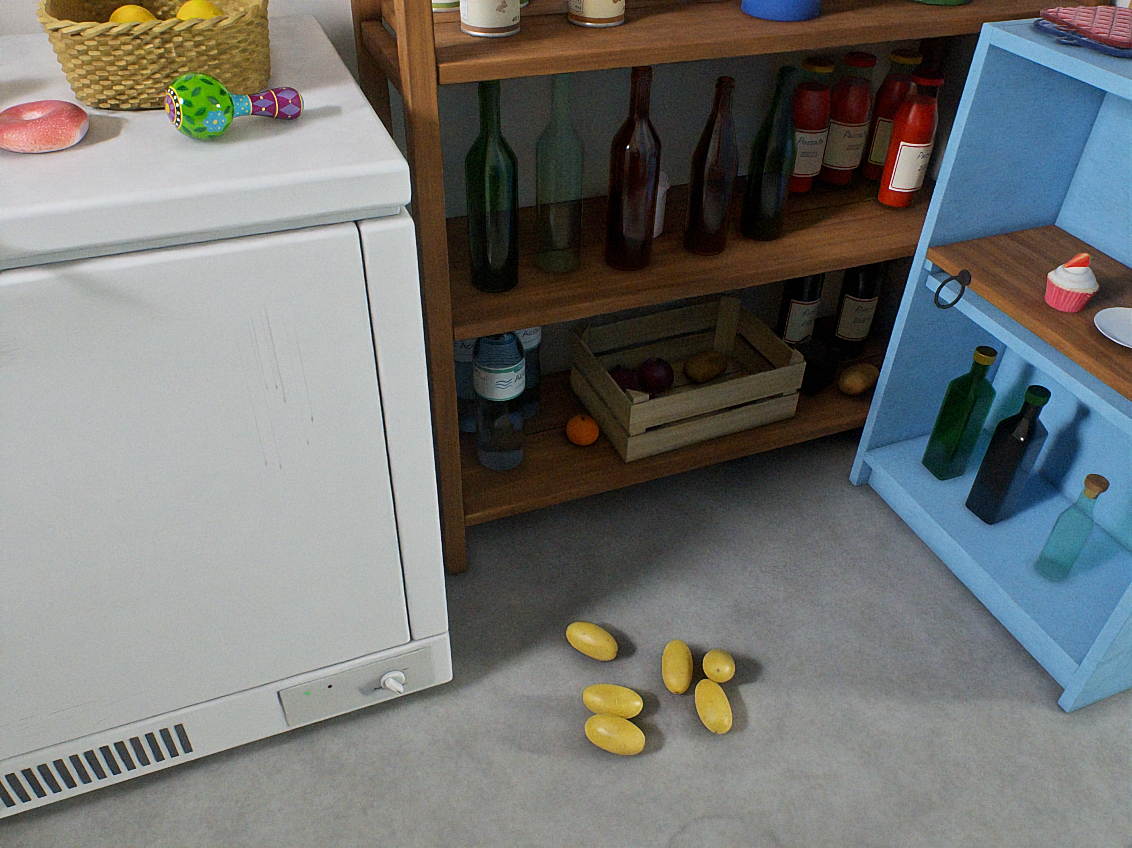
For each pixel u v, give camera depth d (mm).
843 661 1459
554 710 1372
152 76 913
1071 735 1365
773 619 1522
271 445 990
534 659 1444
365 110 959
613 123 1579
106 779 1206
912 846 1224
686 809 1255
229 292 869
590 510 1714
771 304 1979
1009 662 1467
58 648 1046
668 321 1801
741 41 1181
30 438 881
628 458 1619
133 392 893
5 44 1096
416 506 1124
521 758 1308
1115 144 1414
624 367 1826
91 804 1236
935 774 1308
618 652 1459
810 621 1521
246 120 927
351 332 944
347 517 1093
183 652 1123
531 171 1575
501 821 1234
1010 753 1338
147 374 887
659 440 1624
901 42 1703
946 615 1540
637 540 1656
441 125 1466
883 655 1470
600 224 1543
